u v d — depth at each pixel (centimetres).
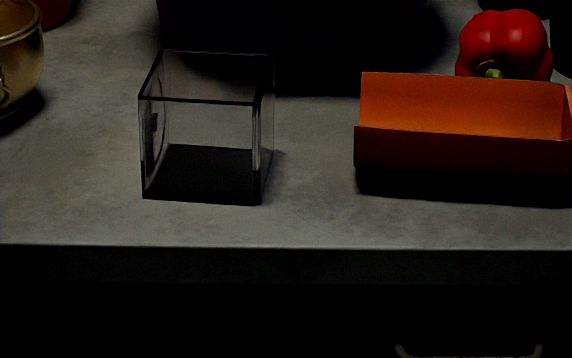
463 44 97.3
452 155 85.4
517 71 95.8
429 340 88.2
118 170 90.5
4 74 92.9
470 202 87.1
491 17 98.2
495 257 82.5
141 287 86.3
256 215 85.5
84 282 86.7
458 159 85.7
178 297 86.6
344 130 96.0
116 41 109.9
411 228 84.2
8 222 84.4
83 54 107.5
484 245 82.5
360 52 101.0
